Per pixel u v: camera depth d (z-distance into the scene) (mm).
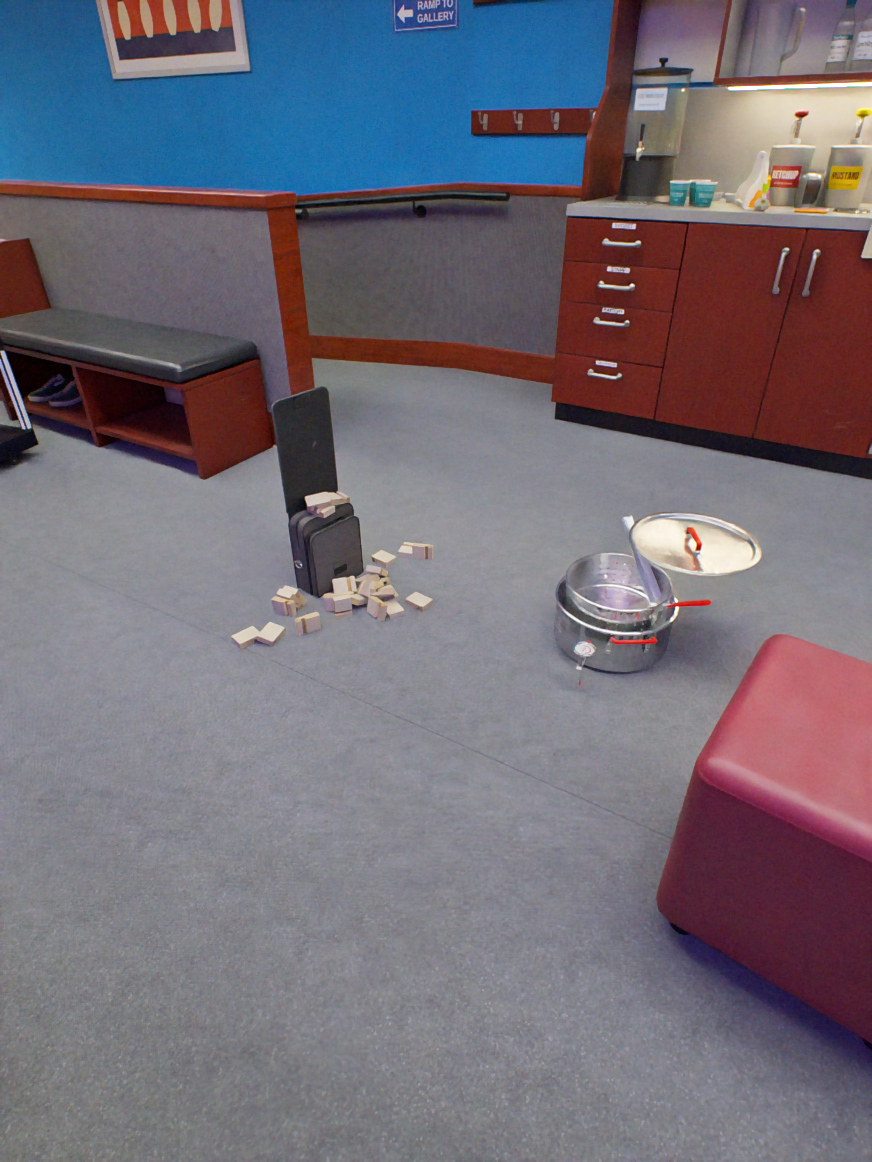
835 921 902
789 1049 1008
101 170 4618
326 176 3766
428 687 1669
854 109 2504
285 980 1094
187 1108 952
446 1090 968
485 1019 1045
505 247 3438
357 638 1832
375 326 4073
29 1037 1028
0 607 1962
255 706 1617
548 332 3534
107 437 2971
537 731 1544
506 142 3198
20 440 2771
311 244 4030
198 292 2774
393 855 1282
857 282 2309
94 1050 1013
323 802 1385
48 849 1298
